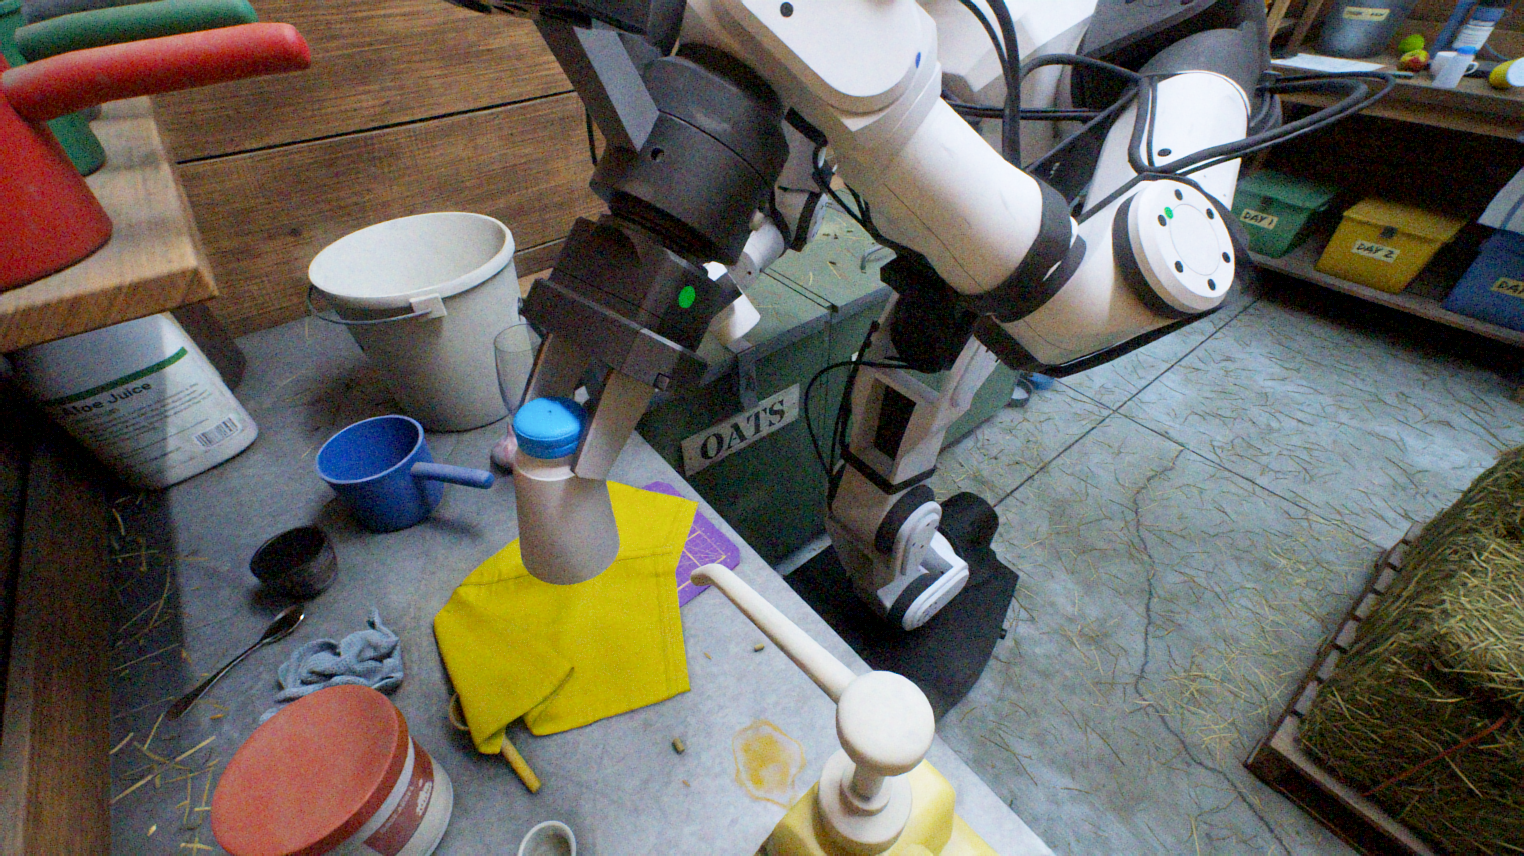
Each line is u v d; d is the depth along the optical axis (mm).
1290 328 2617
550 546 361
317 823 412
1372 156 2655
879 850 291
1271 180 2667
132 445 781
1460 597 1029
